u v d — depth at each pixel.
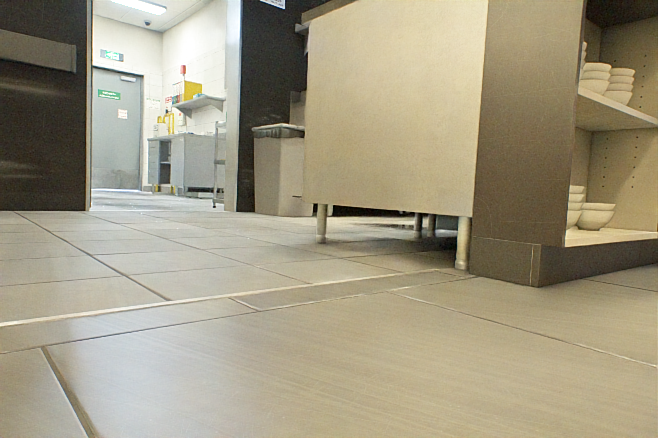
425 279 1.092
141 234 1.727
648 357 0.619
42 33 2.549
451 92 1.229
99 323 0.648
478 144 1.166
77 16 2.649
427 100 1.291
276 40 3.503
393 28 1.389
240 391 0.454
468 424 0.412
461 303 0.867
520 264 1.082
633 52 1.491
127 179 8.278
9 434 0.366
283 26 3.533
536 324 0.749
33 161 2.566
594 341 0.675
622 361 0.600
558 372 0.548
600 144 1.563
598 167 1.568
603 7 1.392
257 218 2.872
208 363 0.521
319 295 0.873
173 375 0.485
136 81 8.250
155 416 0.400
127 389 0.449
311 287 0.940
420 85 1.310
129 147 8.259
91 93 2.869
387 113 1.408
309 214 3.288
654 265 1.563
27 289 0.822
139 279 0.941
